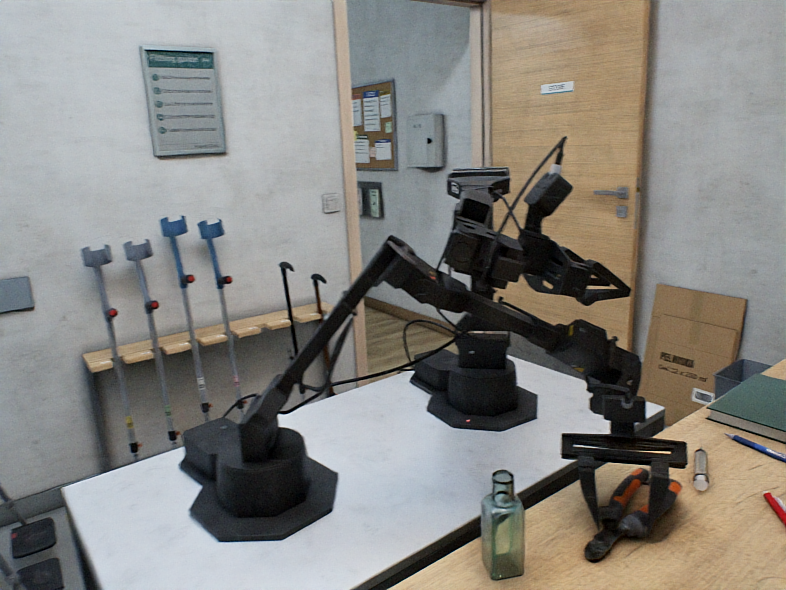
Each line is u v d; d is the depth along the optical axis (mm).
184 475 937
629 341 2930
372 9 4323
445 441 1007
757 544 700
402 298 4681
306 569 717
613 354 782
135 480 929
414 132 4061
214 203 2567
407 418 1097
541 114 3087
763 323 2530
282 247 2795
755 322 2556
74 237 2266
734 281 2598
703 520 749
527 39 3071
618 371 786
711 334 2671
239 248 2670
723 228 2595
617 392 762
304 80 2714
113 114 2273
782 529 724
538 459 937
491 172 964
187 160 2468
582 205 2985
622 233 2830
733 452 902
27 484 2315
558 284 678
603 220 2902
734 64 2437
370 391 1223
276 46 2608
